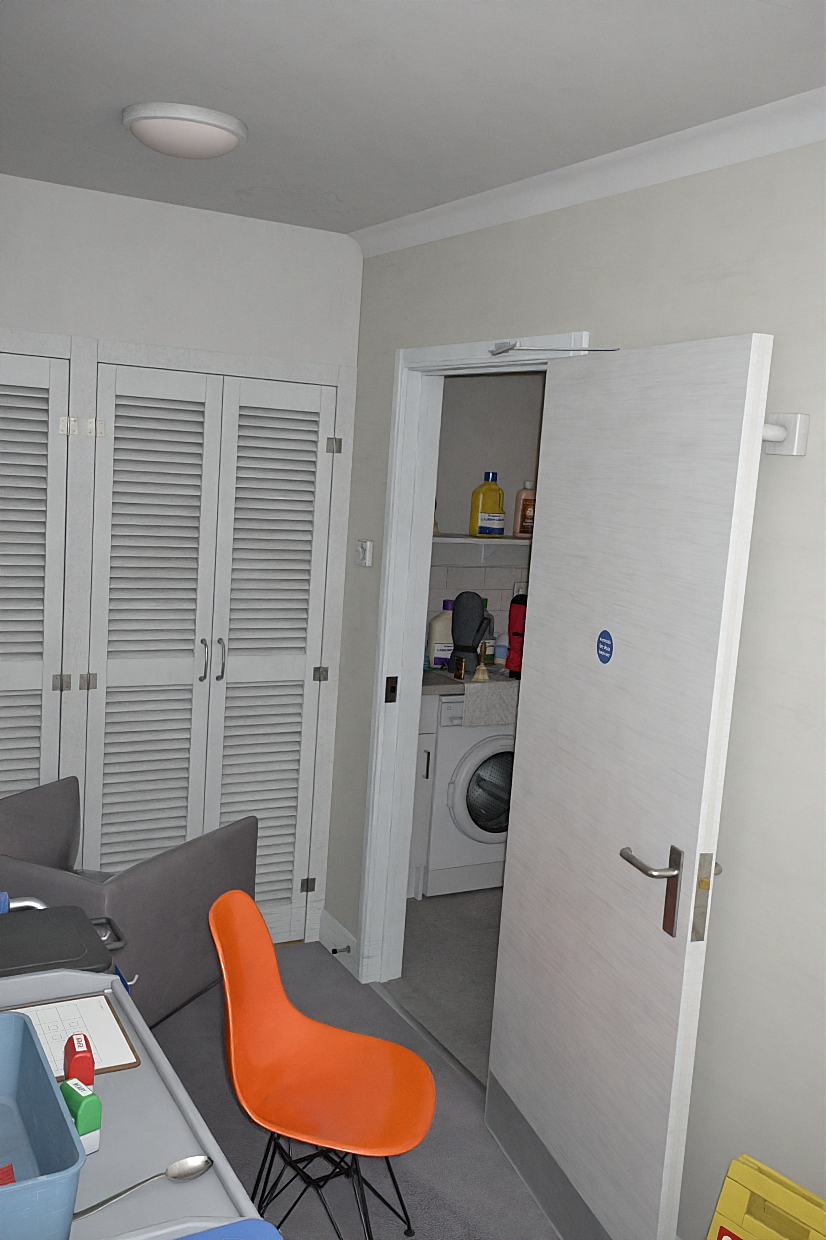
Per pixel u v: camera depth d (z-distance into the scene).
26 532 3.556
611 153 2.652
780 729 2.305
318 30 2.009
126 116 2.566
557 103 2.318
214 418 3.762
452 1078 3.385
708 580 2.182
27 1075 1.492
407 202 3.326
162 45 2.147
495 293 3.207
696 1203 2.531
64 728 3.683
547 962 2.804
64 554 3.615
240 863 3.280
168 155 2.694
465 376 5.089
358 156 2.846
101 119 2.686
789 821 2.287
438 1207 2.808
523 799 2.955
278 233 3.774
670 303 2.581
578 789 2.668
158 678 3.810
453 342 3.408
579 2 1.809
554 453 2.825
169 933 2.986
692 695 2.225
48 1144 1.372
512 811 3.019
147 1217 1.339
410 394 3.671
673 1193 2.310
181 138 2.567
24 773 3.660
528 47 2.018
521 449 5.288
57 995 1.827
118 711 3.766
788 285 2.281
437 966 4.113
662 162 2.575
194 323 3.689
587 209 2.842
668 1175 2.299
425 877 4.708
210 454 3.774
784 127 2.265
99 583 3.668
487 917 4.581
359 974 3.954
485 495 5.040
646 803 2.379
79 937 1.958
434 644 4.883
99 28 2.084
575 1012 2.661
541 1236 2.731
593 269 2.822
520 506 5.164
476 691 4.623
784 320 2.290
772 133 2.295
